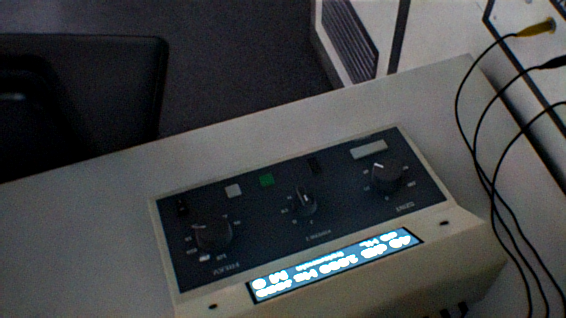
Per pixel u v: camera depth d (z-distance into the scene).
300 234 0.744
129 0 2.062
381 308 0.648
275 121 0.921
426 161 0.827
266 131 0.910
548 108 0.759
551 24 0.833
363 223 0.754
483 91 0.982
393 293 0.655
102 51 1.330
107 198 0.832
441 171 0.894
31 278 0.765
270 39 2.011
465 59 1.017
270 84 1.909
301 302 0.643
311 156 0.835
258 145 0.896
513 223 0.855
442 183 0.800
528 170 0.905
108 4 2.046
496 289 0.800
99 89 1.278
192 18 2.038
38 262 0.777
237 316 0.630
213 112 1.836
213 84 1.893
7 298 0.749
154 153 0.876
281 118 0.925
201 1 2.083
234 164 0.875
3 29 1.954
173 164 0.868
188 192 0.792
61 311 0.745
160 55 1.352
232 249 0.729
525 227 0.853
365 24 1.503
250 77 1.919
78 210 0.820
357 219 0.759
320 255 0.720
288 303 0.641
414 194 0.786
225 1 2.091
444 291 0.684
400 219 0.758
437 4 1.127
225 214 0.766
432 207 0.771
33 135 0.824
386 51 1.426
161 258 0.791
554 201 0.879
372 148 0.839
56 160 0.885
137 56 1.334
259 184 0.801
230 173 0.815
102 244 0.796
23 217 0.809
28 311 0.743
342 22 1.645
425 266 0.675
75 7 2.028
